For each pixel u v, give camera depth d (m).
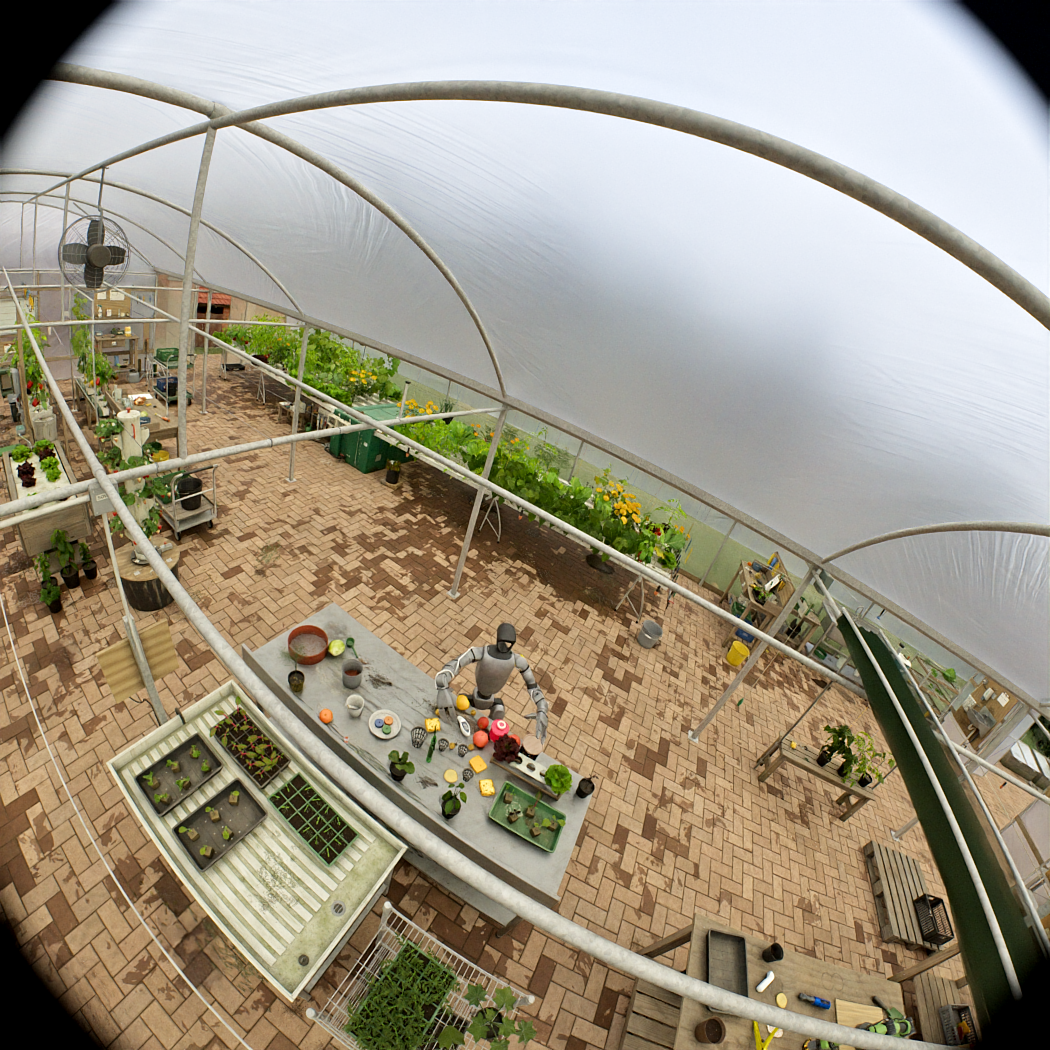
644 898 2.195
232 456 4.946
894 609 2.540
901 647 1.454
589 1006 1.542
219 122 0.665
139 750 1.259
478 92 0.457
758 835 2.831
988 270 0.283
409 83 0.484
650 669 4.424
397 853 1.489
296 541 4.065
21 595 1.893
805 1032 0.351
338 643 2.113
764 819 2.995
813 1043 0.915
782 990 1.195
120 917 1.021
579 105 0.423
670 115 0.382
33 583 2.032
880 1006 1.066
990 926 0.378
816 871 2.576
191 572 3.060
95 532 2.792
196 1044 0.790
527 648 4.053
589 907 2.070
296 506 4.594
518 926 1.866
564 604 4.961
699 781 3.224
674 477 3.018
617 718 3.622
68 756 1.417
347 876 1.320
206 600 2.910
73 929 0.837
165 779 1.248
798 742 3.380
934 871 2.641
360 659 2.175
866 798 2.955
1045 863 2.082
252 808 1.362
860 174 0.318
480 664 2.224
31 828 1.015
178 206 2.220
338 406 2.032
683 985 0.415
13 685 1.442
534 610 4.640
